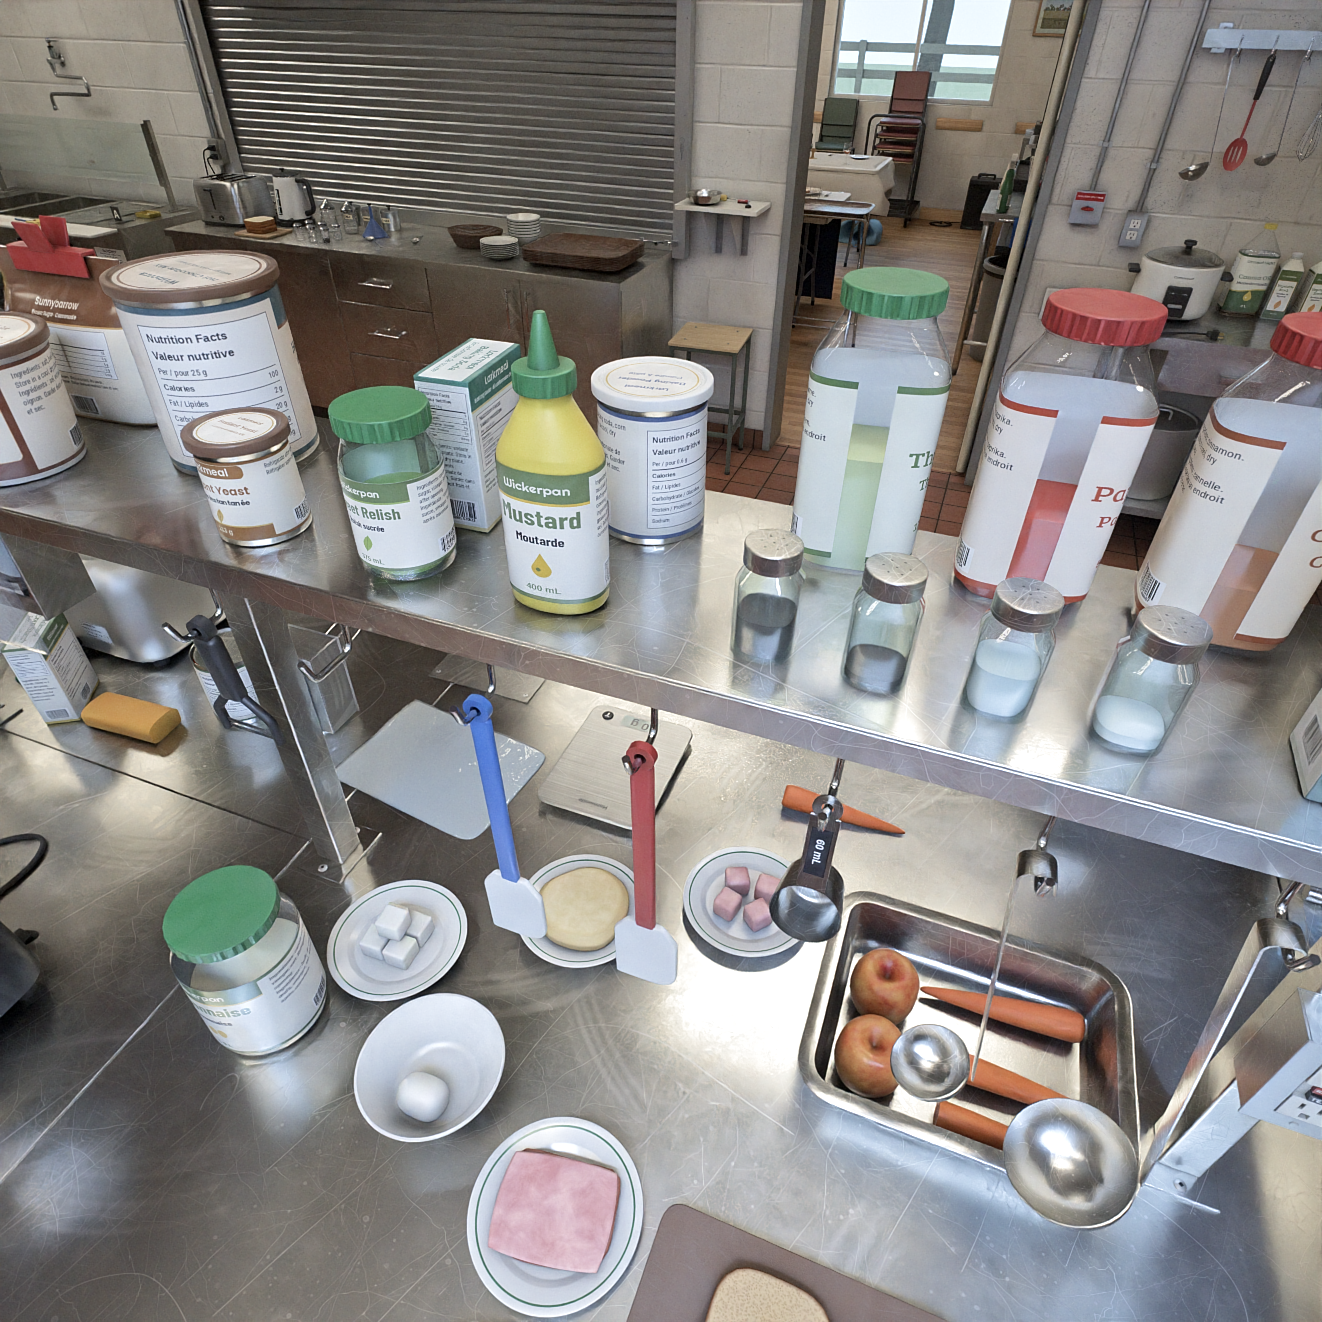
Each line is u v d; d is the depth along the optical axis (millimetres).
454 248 3778
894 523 598
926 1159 840
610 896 1041
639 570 639
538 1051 921
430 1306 742
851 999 971
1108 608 606
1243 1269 770
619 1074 903
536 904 742
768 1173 829
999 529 567
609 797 1189
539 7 3451
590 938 997
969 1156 783
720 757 1279
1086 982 942
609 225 3837
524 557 567
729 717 539
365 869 1109
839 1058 872
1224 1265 773
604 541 569
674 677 540
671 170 3610
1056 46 7541
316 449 800
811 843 548
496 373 640
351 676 1420
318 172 4207
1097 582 633
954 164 8335
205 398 703
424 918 1013
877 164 6770
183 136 4420
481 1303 744
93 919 1045
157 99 4349
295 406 758
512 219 3709
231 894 853
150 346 679
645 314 3703
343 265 3795
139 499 718
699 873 1092
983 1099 885
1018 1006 935
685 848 1143
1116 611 603
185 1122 860
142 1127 856
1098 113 3014
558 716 1348
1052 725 508
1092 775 476
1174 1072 911
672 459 625
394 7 3654
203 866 1110
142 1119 862
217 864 1113
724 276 3826
